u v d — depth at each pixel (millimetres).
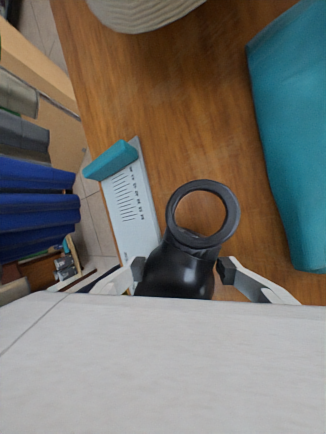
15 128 230
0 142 237
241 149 100
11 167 216
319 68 70
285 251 98
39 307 50
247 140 96
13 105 256
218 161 110
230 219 70
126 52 134
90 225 1615
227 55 93
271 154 85
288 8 74
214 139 108
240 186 105
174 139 126
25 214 310
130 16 73
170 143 129
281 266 101
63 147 1185
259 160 95
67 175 300
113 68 146
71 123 1063
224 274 79
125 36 131
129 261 94
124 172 163
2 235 326
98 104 170
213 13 92
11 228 295
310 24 65
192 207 130
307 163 76
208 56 99
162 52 115
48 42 1303
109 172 164
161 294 75
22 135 242
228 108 99
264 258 106
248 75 89
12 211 274
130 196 166
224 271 79
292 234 86
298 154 77
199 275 78
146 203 154
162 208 150
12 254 402
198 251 77
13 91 238
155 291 77
